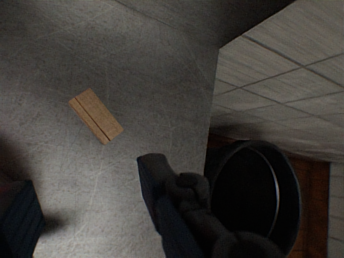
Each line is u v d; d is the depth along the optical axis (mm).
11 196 76
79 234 219
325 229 1669
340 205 1622
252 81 478
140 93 259
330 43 316
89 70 234
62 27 225
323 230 1680
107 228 231
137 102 256
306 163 1851
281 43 331
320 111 606
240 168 1024
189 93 290
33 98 209
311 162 1856
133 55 258
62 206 213
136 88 257
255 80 471
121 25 254
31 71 210
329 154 1361
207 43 310
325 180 1737
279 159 816
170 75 279
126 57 254
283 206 865
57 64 221
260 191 956
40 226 88
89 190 226
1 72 199
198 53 302
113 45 248
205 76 305
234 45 354
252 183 991
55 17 223
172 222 58
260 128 924
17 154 200
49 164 211
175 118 278
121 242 236
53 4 223
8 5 205
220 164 657
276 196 891
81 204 221
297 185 815
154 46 272
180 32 291
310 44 324
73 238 216
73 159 221
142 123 257
